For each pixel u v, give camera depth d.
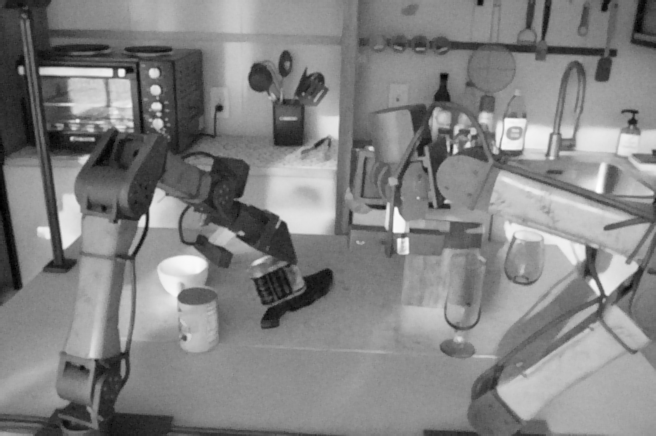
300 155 1.950
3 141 1.916
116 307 0.812
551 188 0.654
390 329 1.229
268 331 1.208
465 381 1.075
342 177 1.704
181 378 1.058
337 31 2.117
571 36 2.084
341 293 1.368
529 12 1.998
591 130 2.198
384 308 1.309
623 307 0.646
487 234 1.745
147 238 1.625
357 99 2.200
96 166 0.810
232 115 2.243
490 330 1.236
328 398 1.020
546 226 0.666
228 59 2.170
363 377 1.078
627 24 2.059
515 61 2.124
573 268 1.533
